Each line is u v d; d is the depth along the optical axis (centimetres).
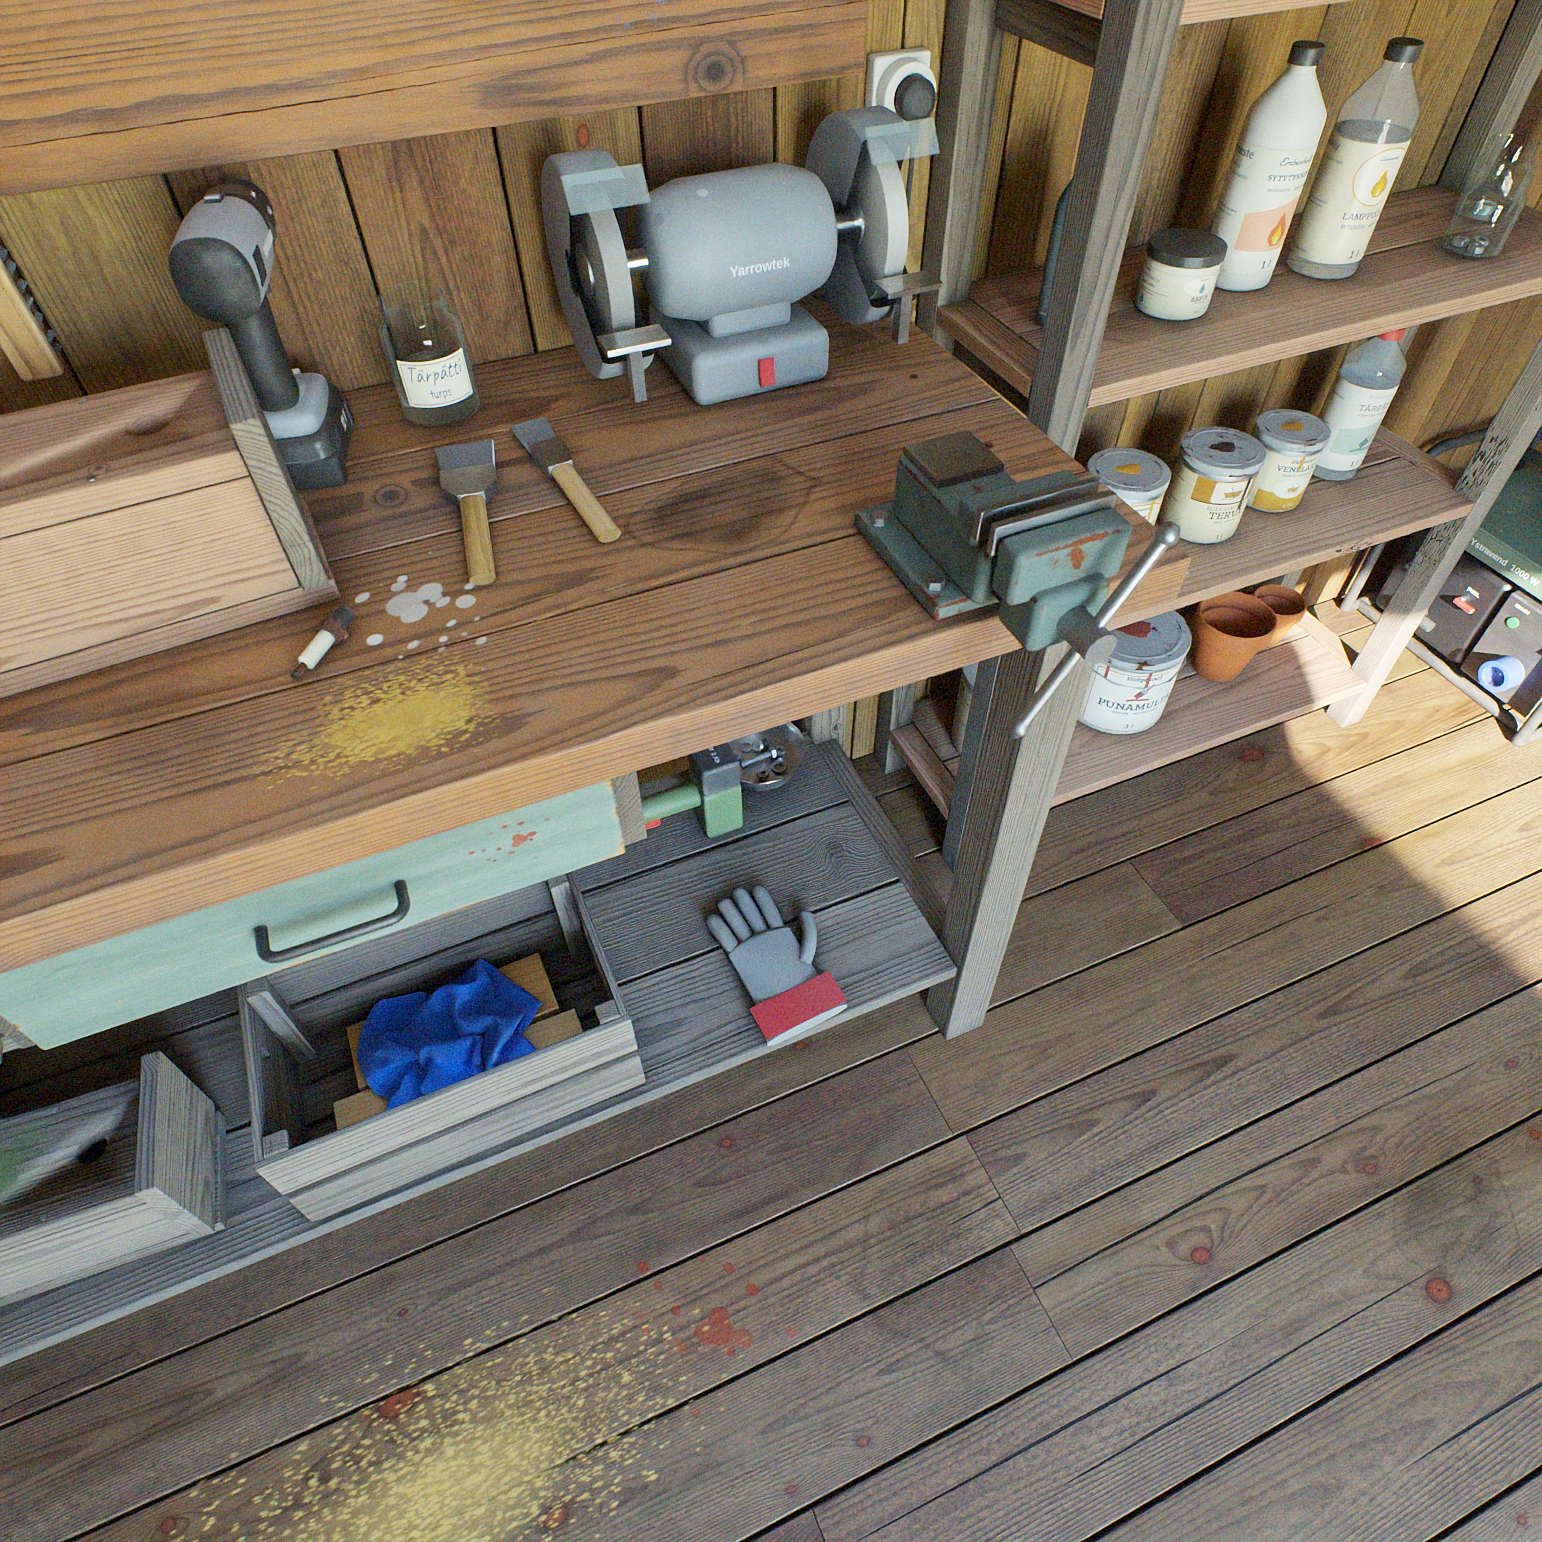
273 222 87.7
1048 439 98.6
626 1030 114.9
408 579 85.1
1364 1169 139.4
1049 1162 140.6
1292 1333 126.0
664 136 102.6
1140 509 141.0
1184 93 122.5
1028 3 97.7
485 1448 119.0
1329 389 172.0
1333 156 118.3
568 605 82.5
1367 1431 119.1
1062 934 165.3
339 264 98.9
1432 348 174.8
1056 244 111.6
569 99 95.2
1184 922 166.5
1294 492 153.4
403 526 90.2
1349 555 210.7
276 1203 118.4
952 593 80.2
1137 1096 146.8
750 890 147.3
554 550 87.5
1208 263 114.4
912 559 83.2
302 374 95.6
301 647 79.4
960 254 119.7
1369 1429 119.2
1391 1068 149.1
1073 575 71.8
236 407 71.1
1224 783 186.6
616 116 99.6
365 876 74.7
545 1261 132.9
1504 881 171.1
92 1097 112.4
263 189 92.3
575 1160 141.7
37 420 75.1
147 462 71.0
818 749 169.1
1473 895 169.3
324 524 90.5
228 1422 121.2
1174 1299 128.8
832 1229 135.0
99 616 75.1
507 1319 128.3
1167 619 173.0
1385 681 204.2
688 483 94.2
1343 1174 139.0
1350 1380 122.7
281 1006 120.2
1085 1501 114.9
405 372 96.7
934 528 80.6
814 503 91.8
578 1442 119.4
